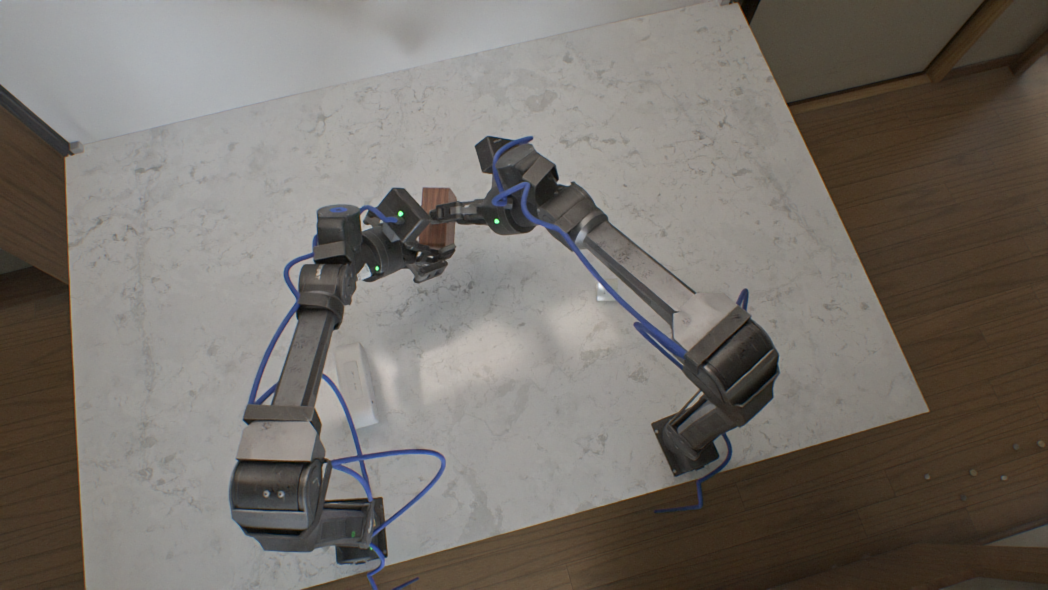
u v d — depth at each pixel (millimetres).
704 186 1272
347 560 982
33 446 1858
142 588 1050
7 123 1255
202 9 1100
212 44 1174
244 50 1207
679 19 1403
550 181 876
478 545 1759
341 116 1334
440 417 1134
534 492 1092
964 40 2039
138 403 1148
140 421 1138
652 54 1374
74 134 1288
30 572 1748
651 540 1758
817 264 1217
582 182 1278
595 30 1396
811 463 1817
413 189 1278
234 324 1193
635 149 1300
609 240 814
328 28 1212
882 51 2021
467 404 1141
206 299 1210
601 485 1094
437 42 1321
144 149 1316
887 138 2149
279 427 714
